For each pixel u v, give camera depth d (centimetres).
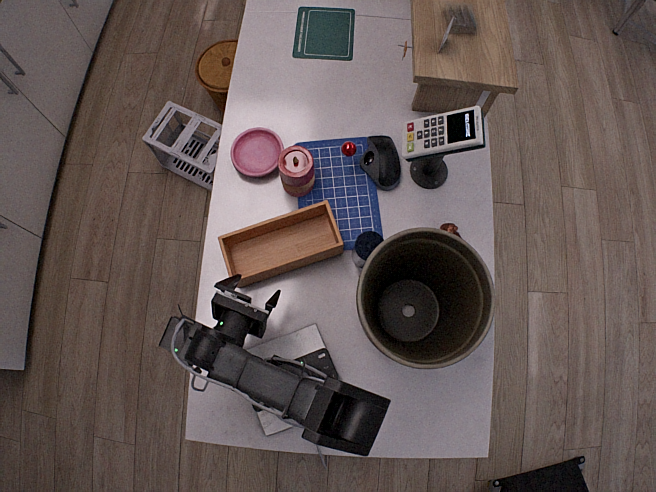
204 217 204.5
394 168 106.2
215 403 96.9
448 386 97.6
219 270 104.5
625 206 205.2
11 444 176.4
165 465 176.6
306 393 59.3
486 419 95.5
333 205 108.0
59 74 190.2
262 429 95.5
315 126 113.6
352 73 117.7
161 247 201.1
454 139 89.0
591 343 188.5
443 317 98.6
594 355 187.0
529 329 190.8
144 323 192.4
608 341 188.4
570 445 176.8
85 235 202.7
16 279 172.4
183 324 75.7
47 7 168.7
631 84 224.5
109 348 189.4
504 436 179.1
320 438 56.2
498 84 98.3
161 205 206.2
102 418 181.3
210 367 66.8
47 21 171.3
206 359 68.5
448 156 111.5
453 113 90.6
